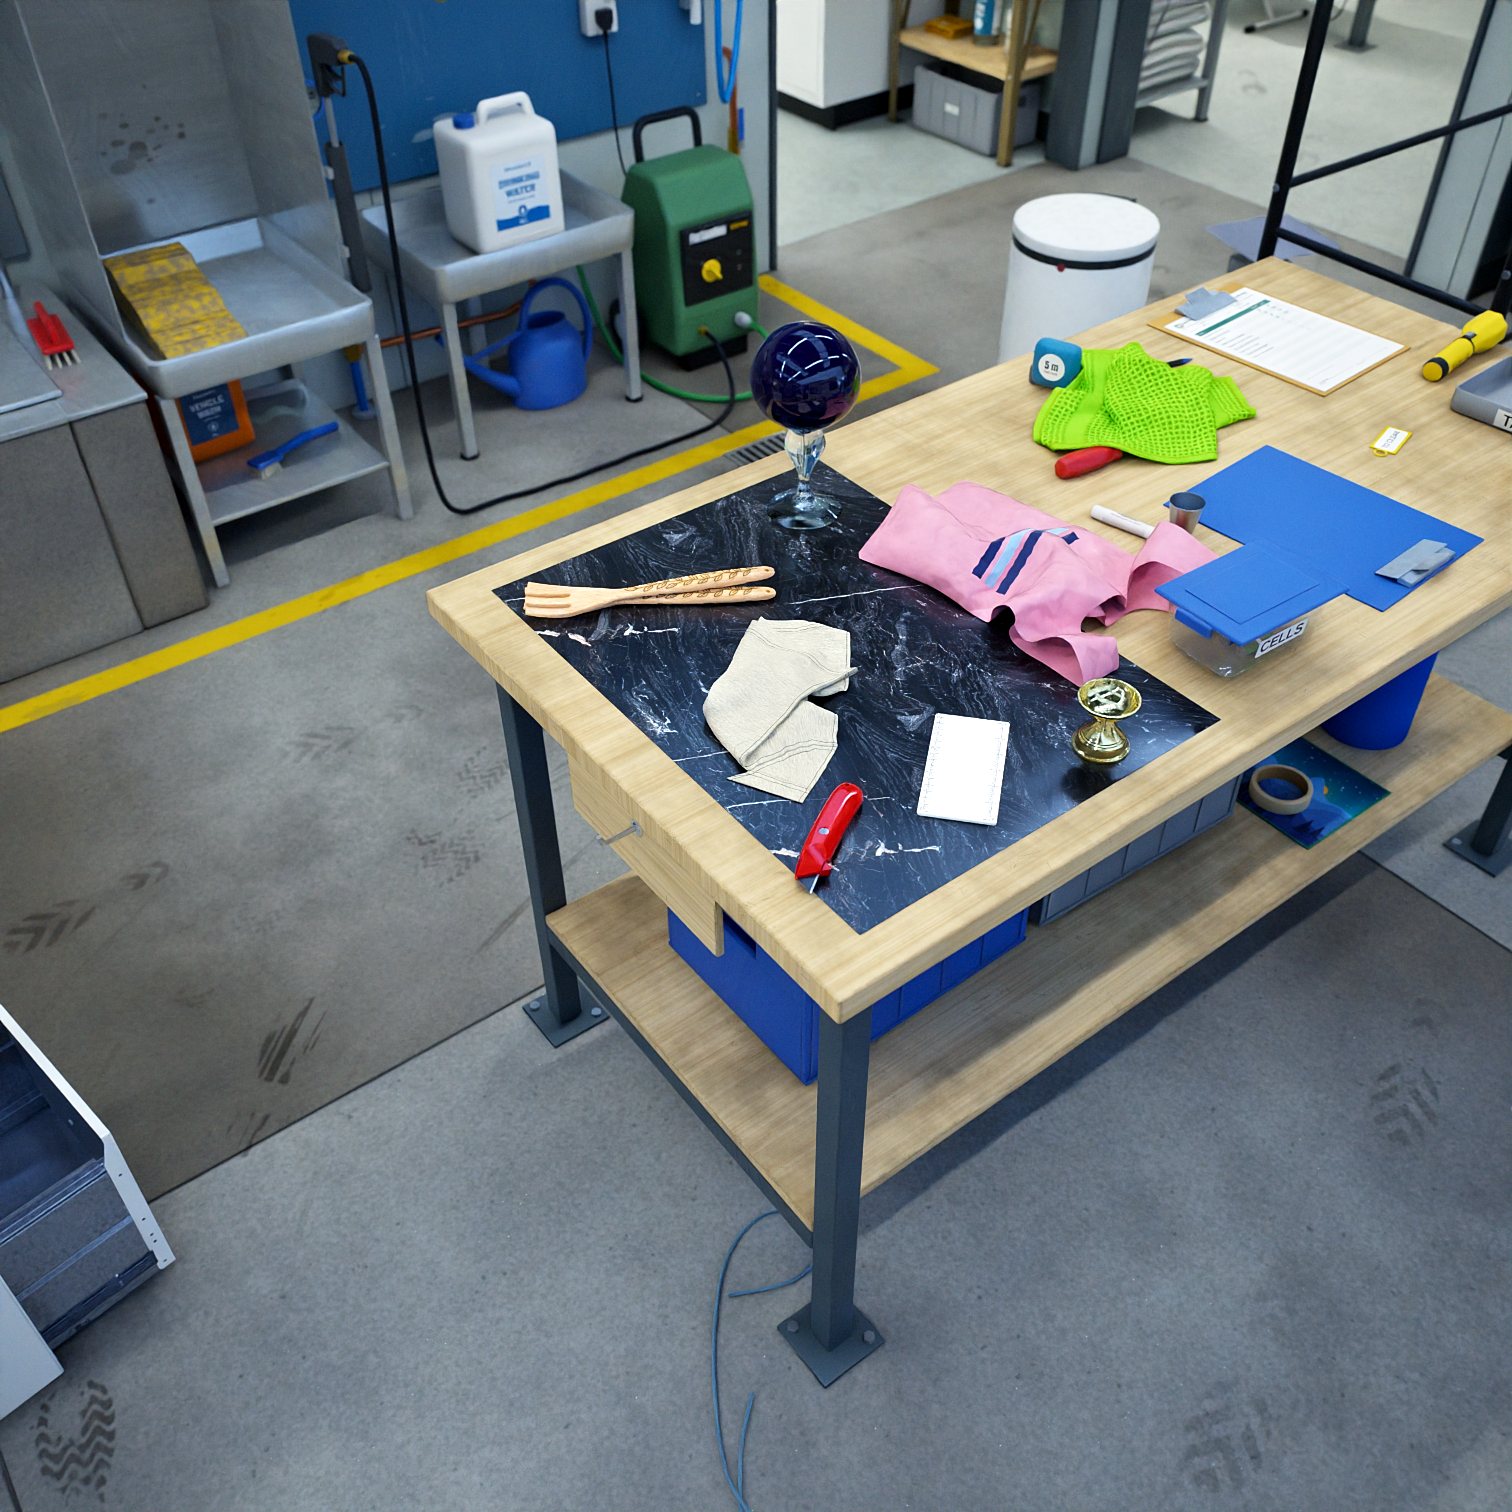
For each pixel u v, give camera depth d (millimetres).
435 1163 2109
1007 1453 1799
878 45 5201
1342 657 1674
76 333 2991
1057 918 2104
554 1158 2113
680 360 3917
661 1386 1864
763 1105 1871
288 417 3439
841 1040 1461
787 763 1543
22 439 2713
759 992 1874
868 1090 1886
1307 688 1633
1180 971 2041
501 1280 1974
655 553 1845
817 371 1729
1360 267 2661
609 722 1601
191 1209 2060
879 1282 1966
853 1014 1335
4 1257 1742
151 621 3065
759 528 1886
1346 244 4482
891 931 1371
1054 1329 1916
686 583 1750
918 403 2130
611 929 2096
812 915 1387
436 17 3390
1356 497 1921
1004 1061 1918
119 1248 1878
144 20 3041
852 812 1468
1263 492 1933
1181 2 4988
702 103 3936
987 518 1889
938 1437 1814
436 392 3843
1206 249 4470
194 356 2870
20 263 3151
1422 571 1782
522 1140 2136
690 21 3744
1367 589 1767
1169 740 1568
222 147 3261
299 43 3240
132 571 2980
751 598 1756
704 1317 1932
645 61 3769
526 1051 2255
